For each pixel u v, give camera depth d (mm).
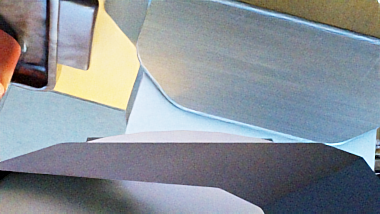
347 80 287
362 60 294
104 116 644
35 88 377
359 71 291
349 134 272
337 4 288
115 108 413
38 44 357
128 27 335
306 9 295
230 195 75
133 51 353
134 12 323
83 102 648
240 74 279
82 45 328
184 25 288
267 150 58
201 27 289
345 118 276
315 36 297
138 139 91
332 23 299
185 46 282
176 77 273
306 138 268
